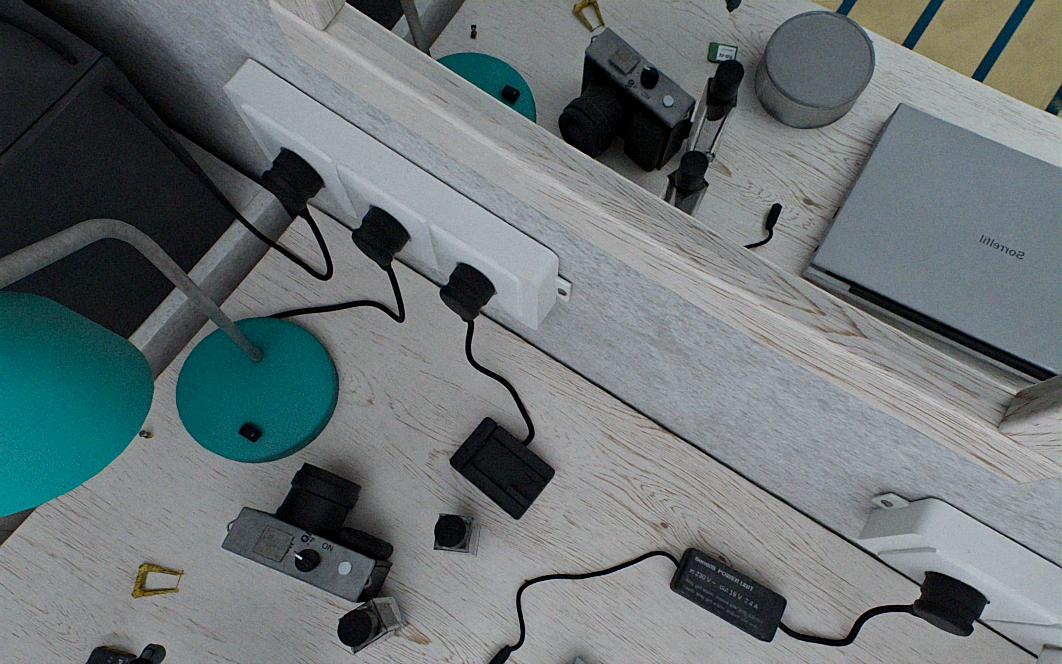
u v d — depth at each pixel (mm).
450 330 736
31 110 541
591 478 699
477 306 546
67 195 582
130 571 668
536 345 742
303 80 527
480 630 660
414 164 534
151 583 665
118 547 673
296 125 533
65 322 370
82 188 590
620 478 700
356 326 734
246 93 538
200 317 771
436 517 685
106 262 648
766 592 648
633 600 670
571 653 657
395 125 498
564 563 677
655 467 704
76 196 589
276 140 559
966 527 499
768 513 695
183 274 554
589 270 510
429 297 745
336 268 751
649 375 622
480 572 673
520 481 677
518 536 682
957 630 518
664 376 603
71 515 680
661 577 676
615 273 489
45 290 613
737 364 502
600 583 673
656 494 697
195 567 670
